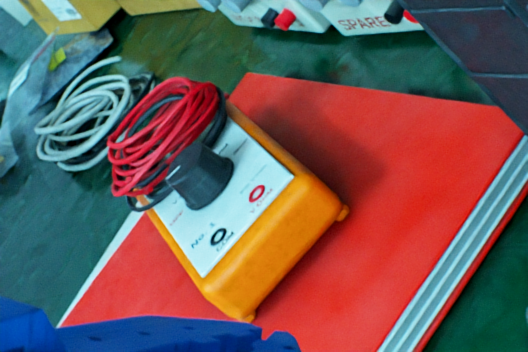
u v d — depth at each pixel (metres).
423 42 0.769
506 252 0.581
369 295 0.593
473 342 0.558
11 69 1.448
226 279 0.631
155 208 0.729
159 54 1.108
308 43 0.891
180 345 0.175
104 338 0.171
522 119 0.553
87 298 0.824
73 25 1.274
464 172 0.601
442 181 0.609
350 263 0.622
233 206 0.658
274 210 0.630
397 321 0.569
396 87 0.757
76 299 0.901
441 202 0.599
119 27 1.246
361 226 0.637
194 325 0.188
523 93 0.528
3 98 1.392
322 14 0.862
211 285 0.631
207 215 0.673
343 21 0.817
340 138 0.712
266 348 0.180
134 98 1.072
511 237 0.586
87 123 1.121
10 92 1.236
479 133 0.613
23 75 1.226
